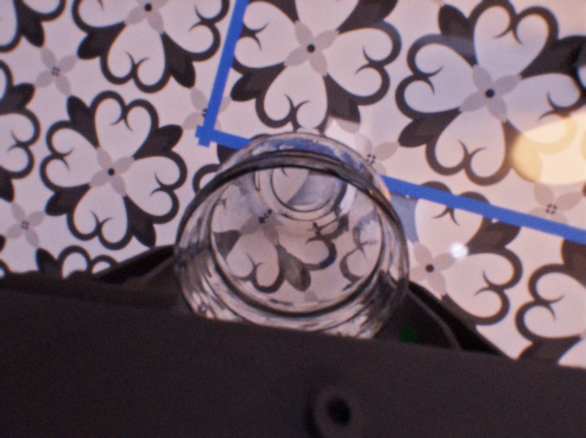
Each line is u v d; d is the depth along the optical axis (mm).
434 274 238
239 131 246
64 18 255
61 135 263
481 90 225
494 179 228
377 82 232
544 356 234
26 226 273
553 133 222
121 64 252
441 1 223
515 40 220
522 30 219
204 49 244
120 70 253
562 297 229
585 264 226
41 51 259
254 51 240
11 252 276
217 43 243
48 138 264
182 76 248
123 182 260
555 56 218
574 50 216
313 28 234
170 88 249
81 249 268
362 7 229
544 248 228
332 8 232
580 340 230
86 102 258
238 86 243
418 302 74
